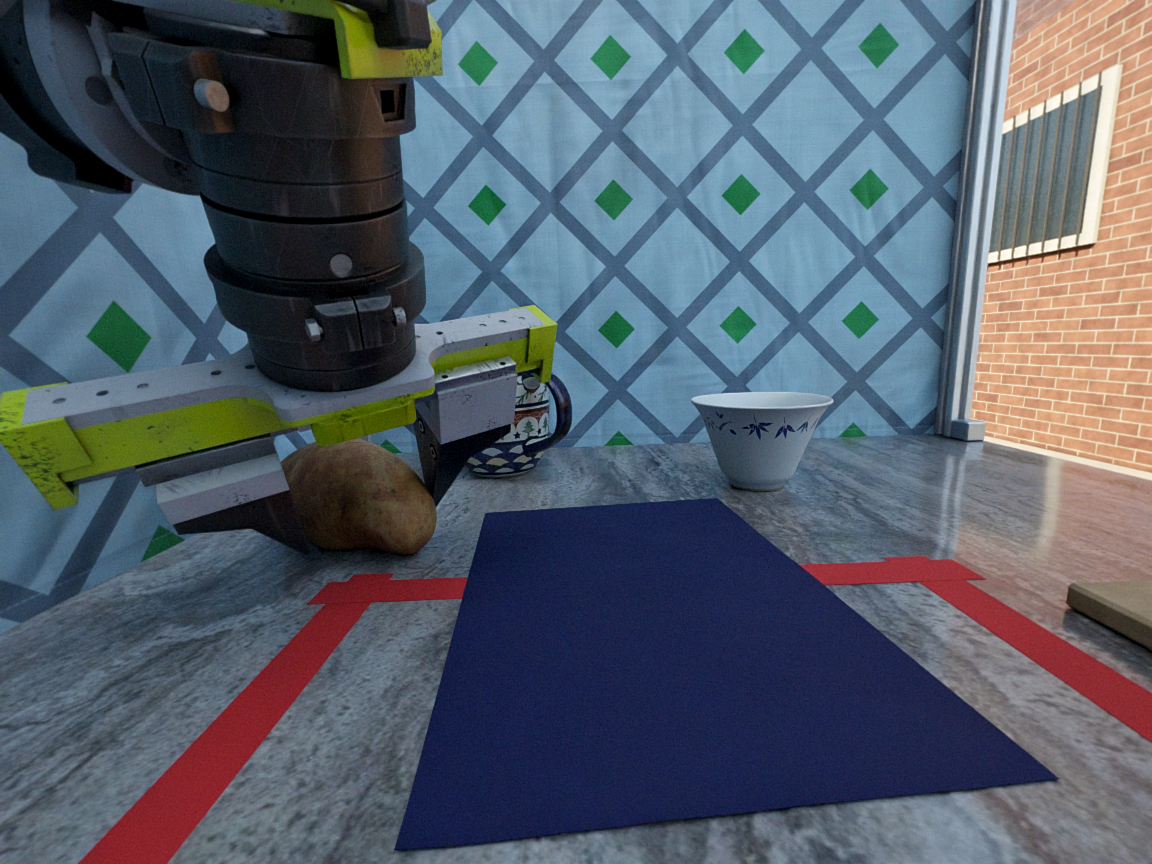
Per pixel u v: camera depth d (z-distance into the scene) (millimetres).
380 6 108
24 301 203
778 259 461
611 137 442
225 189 128
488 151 445
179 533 177
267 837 106
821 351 476
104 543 233
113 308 242
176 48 101
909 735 125
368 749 128
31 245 206
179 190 154
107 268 240
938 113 438
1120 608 163
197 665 166
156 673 163
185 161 148
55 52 119
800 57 430
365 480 235
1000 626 170
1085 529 249
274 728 137
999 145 424
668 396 485
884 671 149
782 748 123
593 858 99
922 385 482
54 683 160
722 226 456
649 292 467
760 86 434
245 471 179
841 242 458
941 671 149
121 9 121
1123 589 173
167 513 167
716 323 472
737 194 451
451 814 109
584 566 227
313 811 111
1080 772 114
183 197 288
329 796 115
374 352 167
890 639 166
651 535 261
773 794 110
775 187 449
